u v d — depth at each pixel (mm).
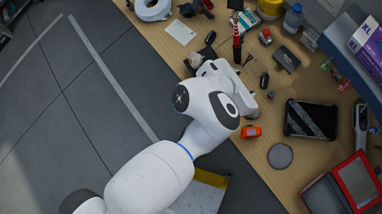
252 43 1013
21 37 2480
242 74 1000
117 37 2153
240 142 959
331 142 880
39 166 2117
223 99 632
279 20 1005
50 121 2163
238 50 875
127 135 1977
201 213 999
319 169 874
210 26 1063
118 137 1990
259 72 987
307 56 955
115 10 2217
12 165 2201
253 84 985
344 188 766
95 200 433
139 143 1946
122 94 2044
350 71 619
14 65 2422
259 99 970
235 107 642
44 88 2246
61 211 407
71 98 2149
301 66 955
